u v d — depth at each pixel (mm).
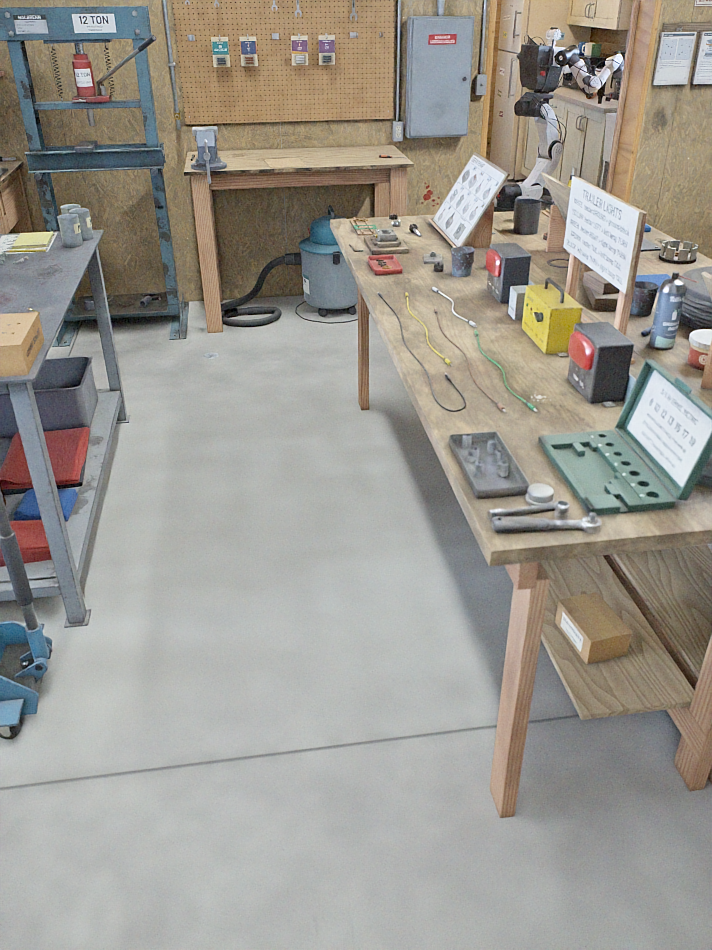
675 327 2169
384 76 4590
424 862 1838
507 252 2484
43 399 3194
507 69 7821
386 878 1806
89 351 4431
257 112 4588
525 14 7315
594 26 6814
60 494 2834
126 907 1753
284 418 3729
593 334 1900
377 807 1962
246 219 4907
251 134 4664
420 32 4429
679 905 1749
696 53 4784
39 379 3476
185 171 4163
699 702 1912
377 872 1818
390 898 1766
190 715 2214
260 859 1847
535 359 2150
